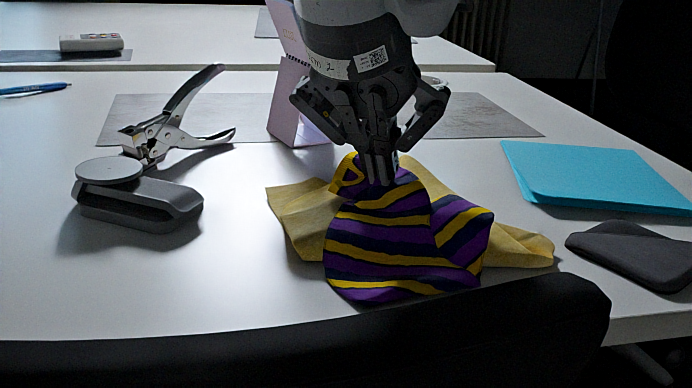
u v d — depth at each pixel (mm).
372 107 467
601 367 1567
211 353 276
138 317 439
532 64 4254
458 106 991
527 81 4291
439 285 480
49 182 640
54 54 1138
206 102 932
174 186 584
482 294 333
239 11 1750
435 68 1247
